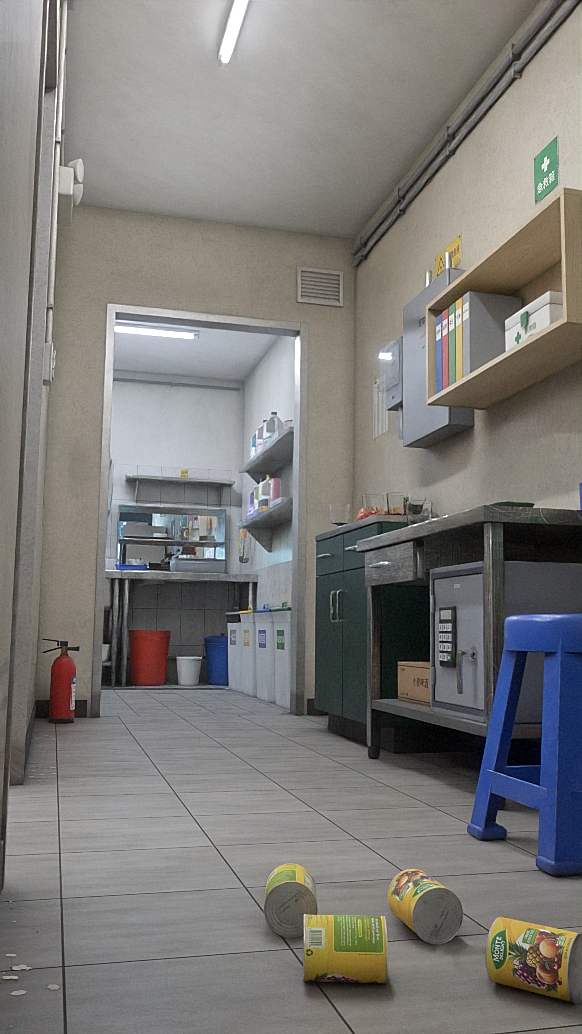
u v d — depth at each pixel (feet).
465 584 8.085
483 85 11.241
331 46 11.016
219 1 10.255
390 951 3.989
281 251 16.032
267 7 10.343
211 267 15.665
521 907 4.659
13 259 3.685
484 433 11.037
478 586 7.835
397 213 14.102
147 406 25.080
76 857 5.549
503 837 6.169
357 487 15.644
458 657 7.798
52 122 8.833
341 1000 3.451
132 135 13.064
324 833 6.306
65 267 15.015
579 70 9.311
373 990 3.552
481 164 11.451
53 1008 3.342
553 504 9.427
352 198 14.869
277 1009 3.361
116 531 24.469
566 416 9.259
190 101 12.204
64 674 13.401
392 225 14.522
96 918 4.387
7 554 4.252
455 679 8.198
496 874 5.293
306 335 15.941
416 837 6.222
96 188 14.652
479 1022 3.273
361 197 14.830
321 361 15.985
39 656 14.202
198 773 8.866
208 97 12.106
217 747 10.854
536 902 4.750
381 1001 3.447
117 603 22.107
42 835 6.125
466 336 9.982
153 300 15.334
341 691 11.825
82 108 12.403
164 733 12.239
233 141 13.187
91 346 14.974
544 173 9.888
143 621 24.377
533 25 10.071
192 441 25.291
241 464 25.575
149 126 12.824
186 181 14.382
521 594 7.717
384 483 14.354
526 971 3.480
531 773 6.408
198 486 25.187
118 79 11.737
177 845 5.894
